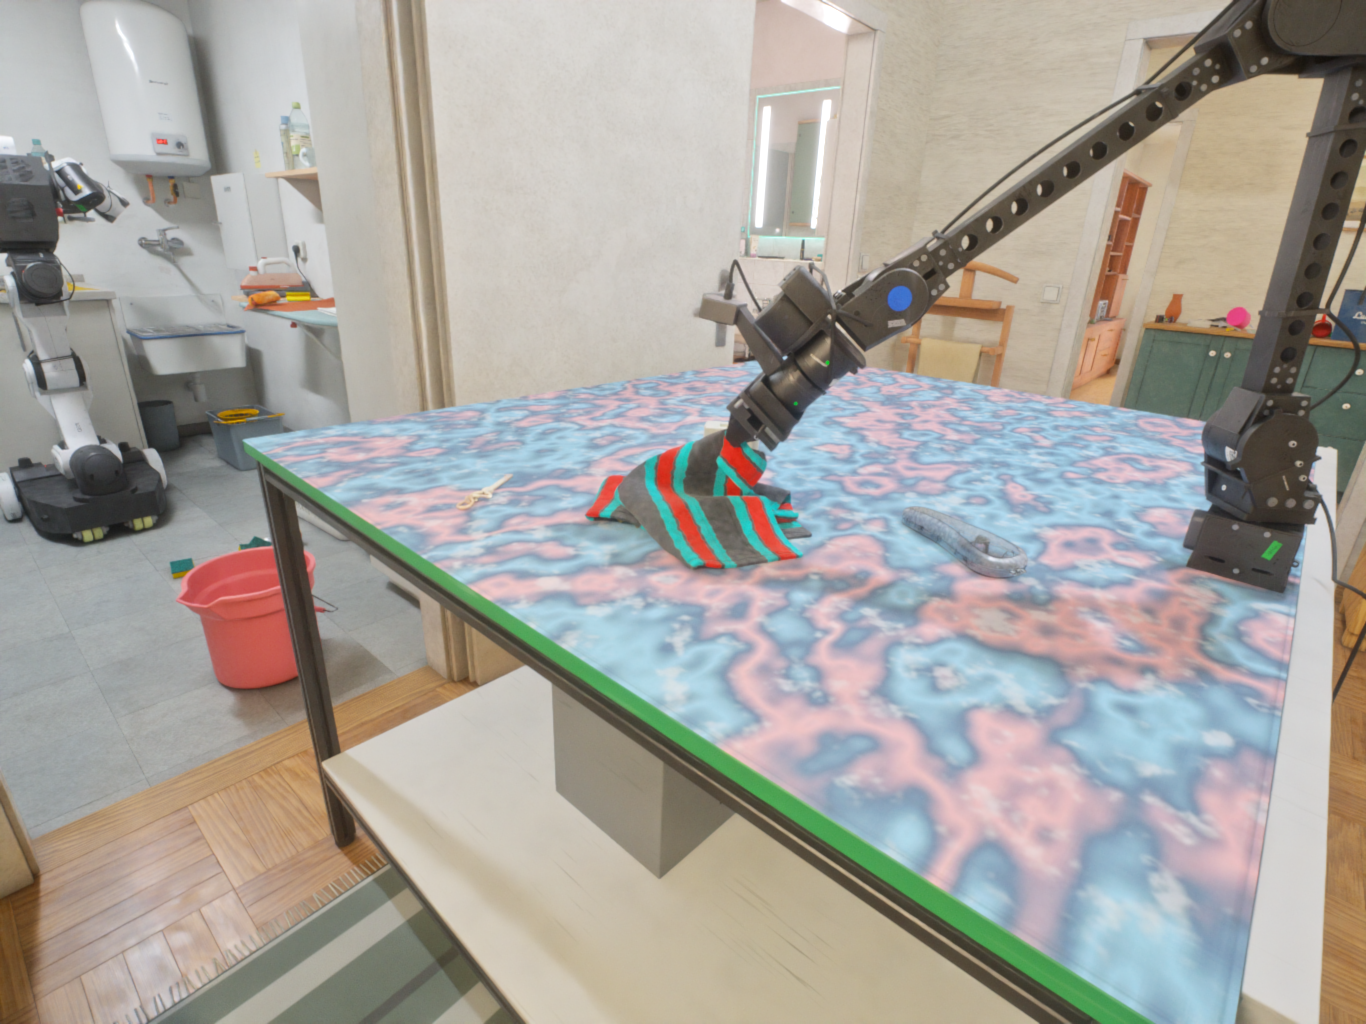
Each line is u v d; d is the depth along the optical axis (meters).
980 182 3.083
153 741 1.664
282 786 1.548
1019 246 3.044
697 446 0.819
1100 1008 0.322
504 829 1.179
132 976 1.135
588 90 1.599
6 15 3.089
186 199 3.791
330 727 1.304
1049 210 2.931
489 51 1.432
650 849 1.091
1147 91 0.626
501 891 1.065
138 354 3.735
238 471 3.538
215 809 1.478
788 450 1.160
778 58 3.573
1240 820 0.421
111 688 1.847
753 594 0.676
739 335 3.454
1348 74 0.595
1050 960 0.334
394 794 1.242
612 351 1.868
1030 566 0.761
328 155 1.885
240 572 1.999
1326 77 0.619
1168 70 3.990
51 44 3.226
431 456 1.054
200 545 2.701
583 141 1.630
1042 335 3.074
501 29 1.434
